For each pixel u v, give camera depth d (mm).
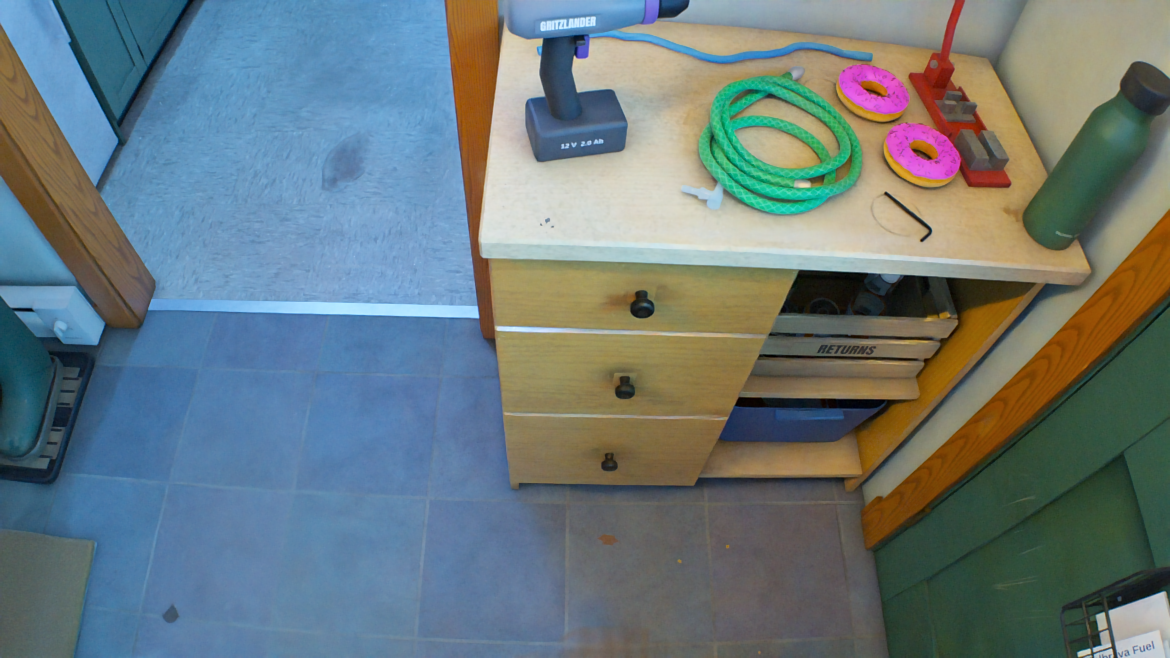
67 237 1455
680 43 1038
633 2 736
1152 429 757
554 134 855
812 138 923
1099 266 866
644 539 1563
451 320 1835
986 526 1121
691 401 1206
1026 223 877
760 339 1044
